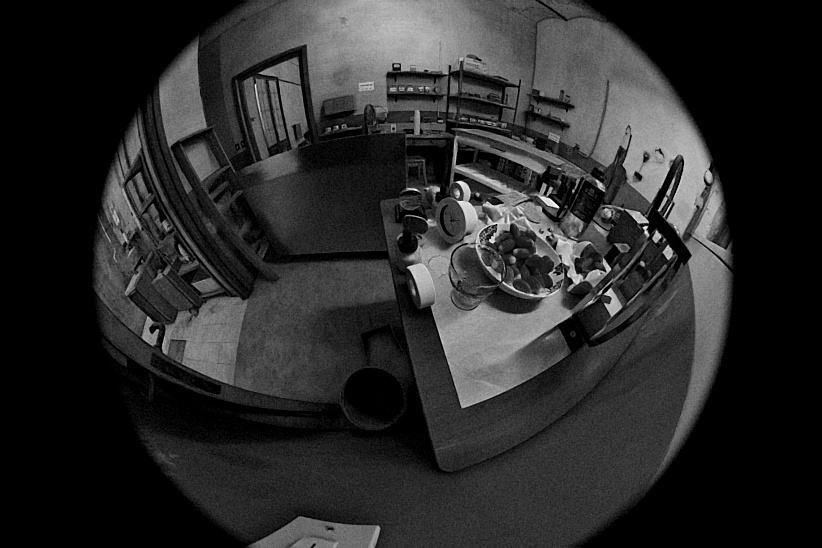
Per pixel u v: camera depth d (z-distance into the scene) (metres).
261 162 0.756
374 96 1.713
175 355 0.703
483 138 1.534
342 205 1.100
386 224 0.454
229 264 1.054
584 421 0.110
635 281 0.133
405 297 0.319
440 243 0.407
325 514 0.052
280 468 0.135
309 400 0.846
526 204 0.542
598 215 0.587
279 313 1.221
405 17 0.726
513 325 0.279
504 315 0.292
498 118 2.162
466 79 1.628
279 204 1.030
